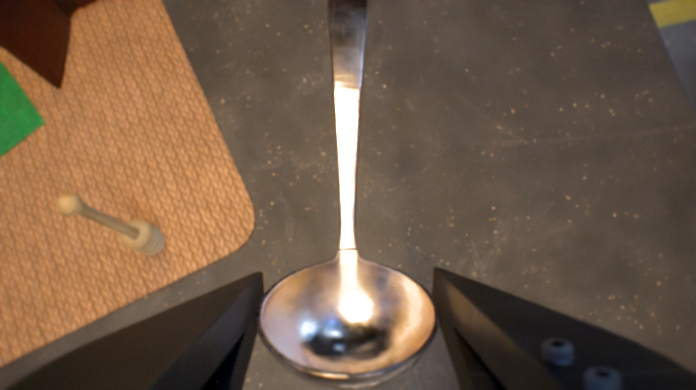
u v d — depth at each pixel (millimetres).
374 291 147
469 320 114
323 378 116
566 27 423
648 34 416
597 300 364
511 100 409
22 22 392
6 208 411
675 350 352
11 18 381
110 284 388
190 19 451
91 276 391
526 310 106
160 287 385
